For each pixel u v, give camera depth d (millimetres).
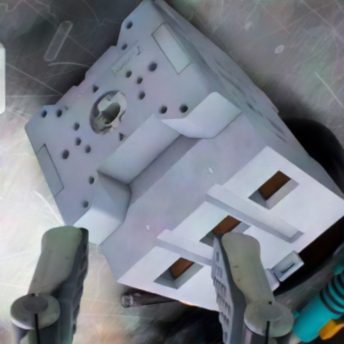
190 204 230
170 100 225
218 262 194
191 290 266
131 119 233
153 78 233
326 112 411
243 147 224
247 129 225
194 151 236
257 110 259
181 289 262
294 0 316
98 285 434
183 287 261
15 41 254
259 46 329
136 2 269
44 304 162
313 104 396
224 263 186
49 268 178
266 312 165
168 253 239
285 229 268
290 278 421
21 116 285
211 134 230
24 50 259
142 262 237
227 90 236
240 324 171
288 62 351
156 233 234
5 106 276
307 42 346
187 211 229
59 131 254
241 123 227
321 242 423
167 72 230
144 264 238
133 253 238
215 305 284
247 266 183
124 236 243
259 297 172
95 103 248
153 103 229
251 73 343
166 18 245
